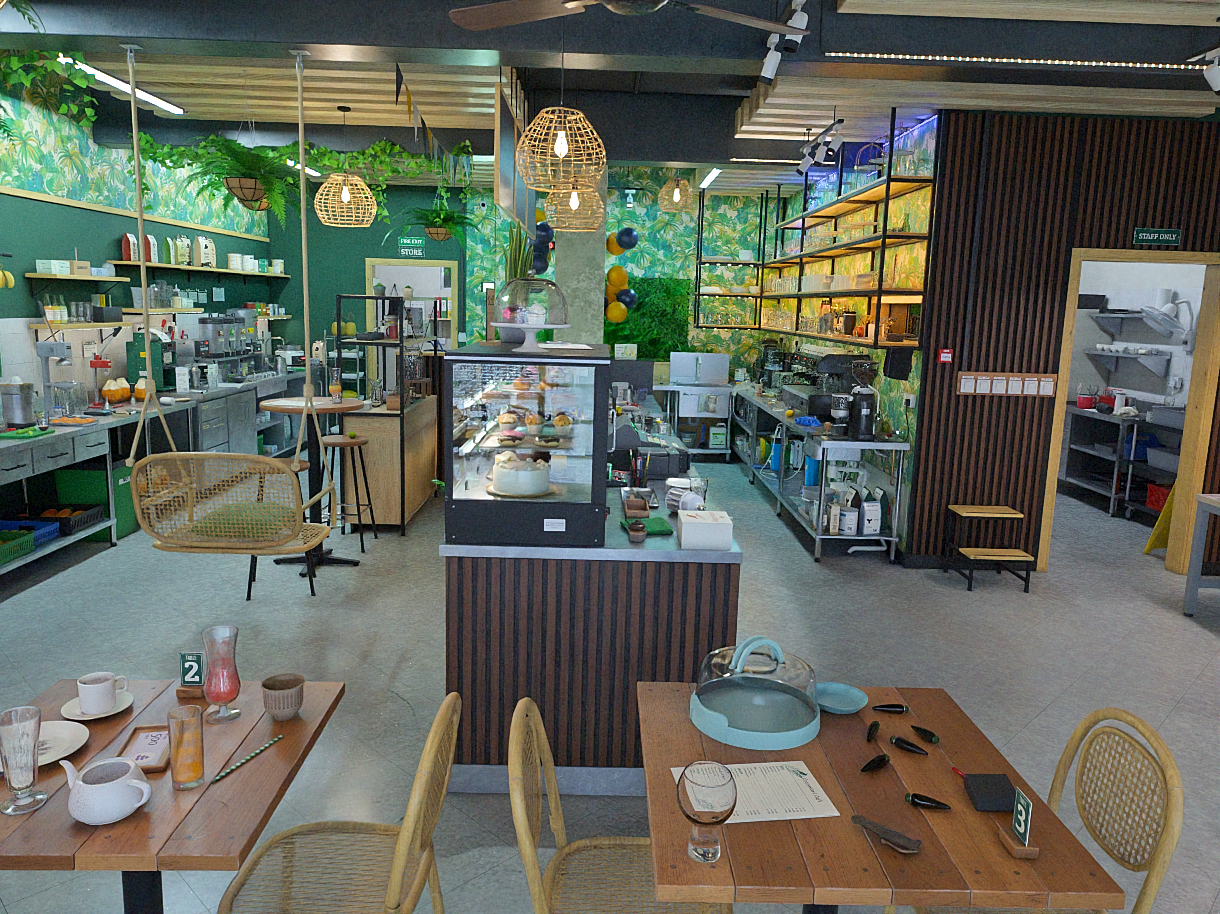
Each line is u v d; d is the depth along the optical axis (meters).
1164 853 1.703
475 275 10.181
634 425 4.537
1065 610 5.148
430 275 13.386
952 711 2.131
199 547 4.176
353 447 5.870
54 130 6.123
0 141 5.579
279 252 10.109
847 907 2.527
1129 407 7.641
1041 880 1.503
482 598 2.940
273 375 8.776
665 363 10.030
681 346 10.296
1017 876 1.511
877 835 1.617
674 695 2.173
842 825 1.645
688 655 2.983
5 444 4.778
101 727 1.929
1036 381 5.677
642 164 6.828
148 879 1.856
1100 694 4.011
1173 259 5.592
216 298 8.757
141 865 1.502
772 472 8.191
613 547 2.935
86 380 6.587
